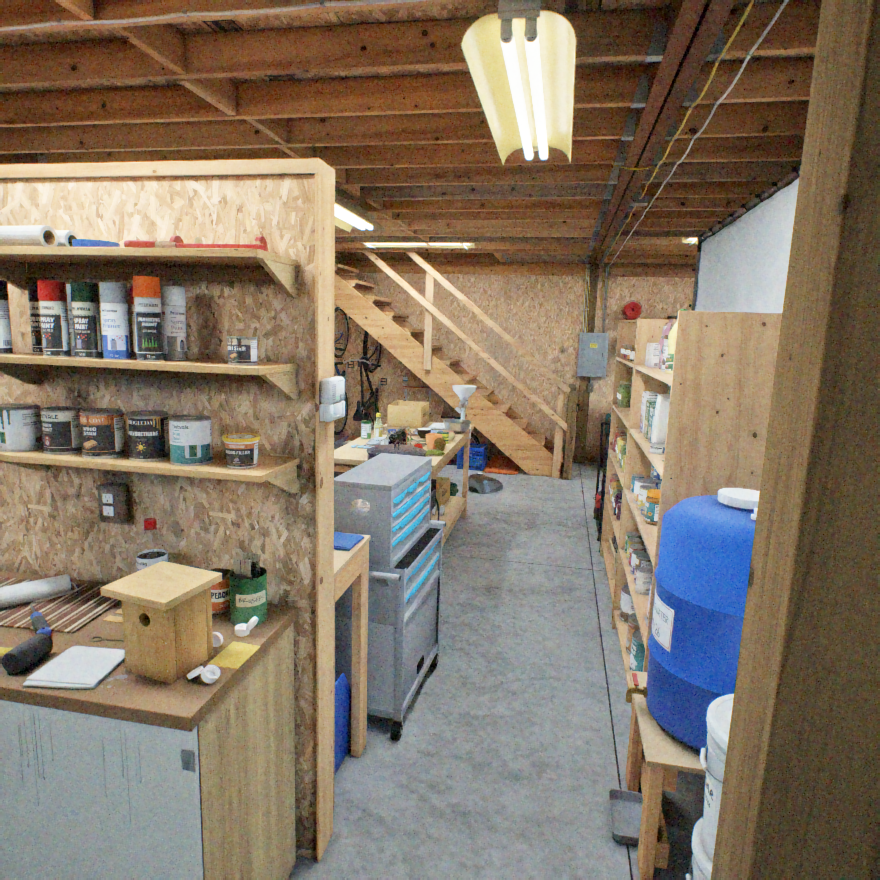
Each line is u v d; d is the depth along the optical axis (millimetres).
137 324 1579
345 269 7868
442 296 8283
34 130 3381
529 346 8170
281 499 1812
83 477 1932
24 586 1773
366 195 4367
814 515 652
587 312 7958
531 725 2719
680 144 3158
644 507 3007
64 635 1625
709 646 1826
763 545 761
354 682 2426
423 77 2541
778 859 721
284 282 1609
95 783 1418
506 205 4591
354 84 2599
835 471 641
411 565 2583
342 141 3071
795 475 675
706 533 1817
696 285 4406
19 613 1724
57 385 1896
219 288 1741
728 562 1767
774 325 2135
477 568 4496
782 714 693
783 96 2307
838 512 647
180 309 1650
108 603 1803
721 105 2730
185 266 1727
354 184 3951
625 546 3474
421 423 5298
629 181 3706
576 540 5177
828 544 654
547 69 1995
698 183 3936
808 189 692
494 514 5836
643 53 1996
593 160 3254
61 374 1887
